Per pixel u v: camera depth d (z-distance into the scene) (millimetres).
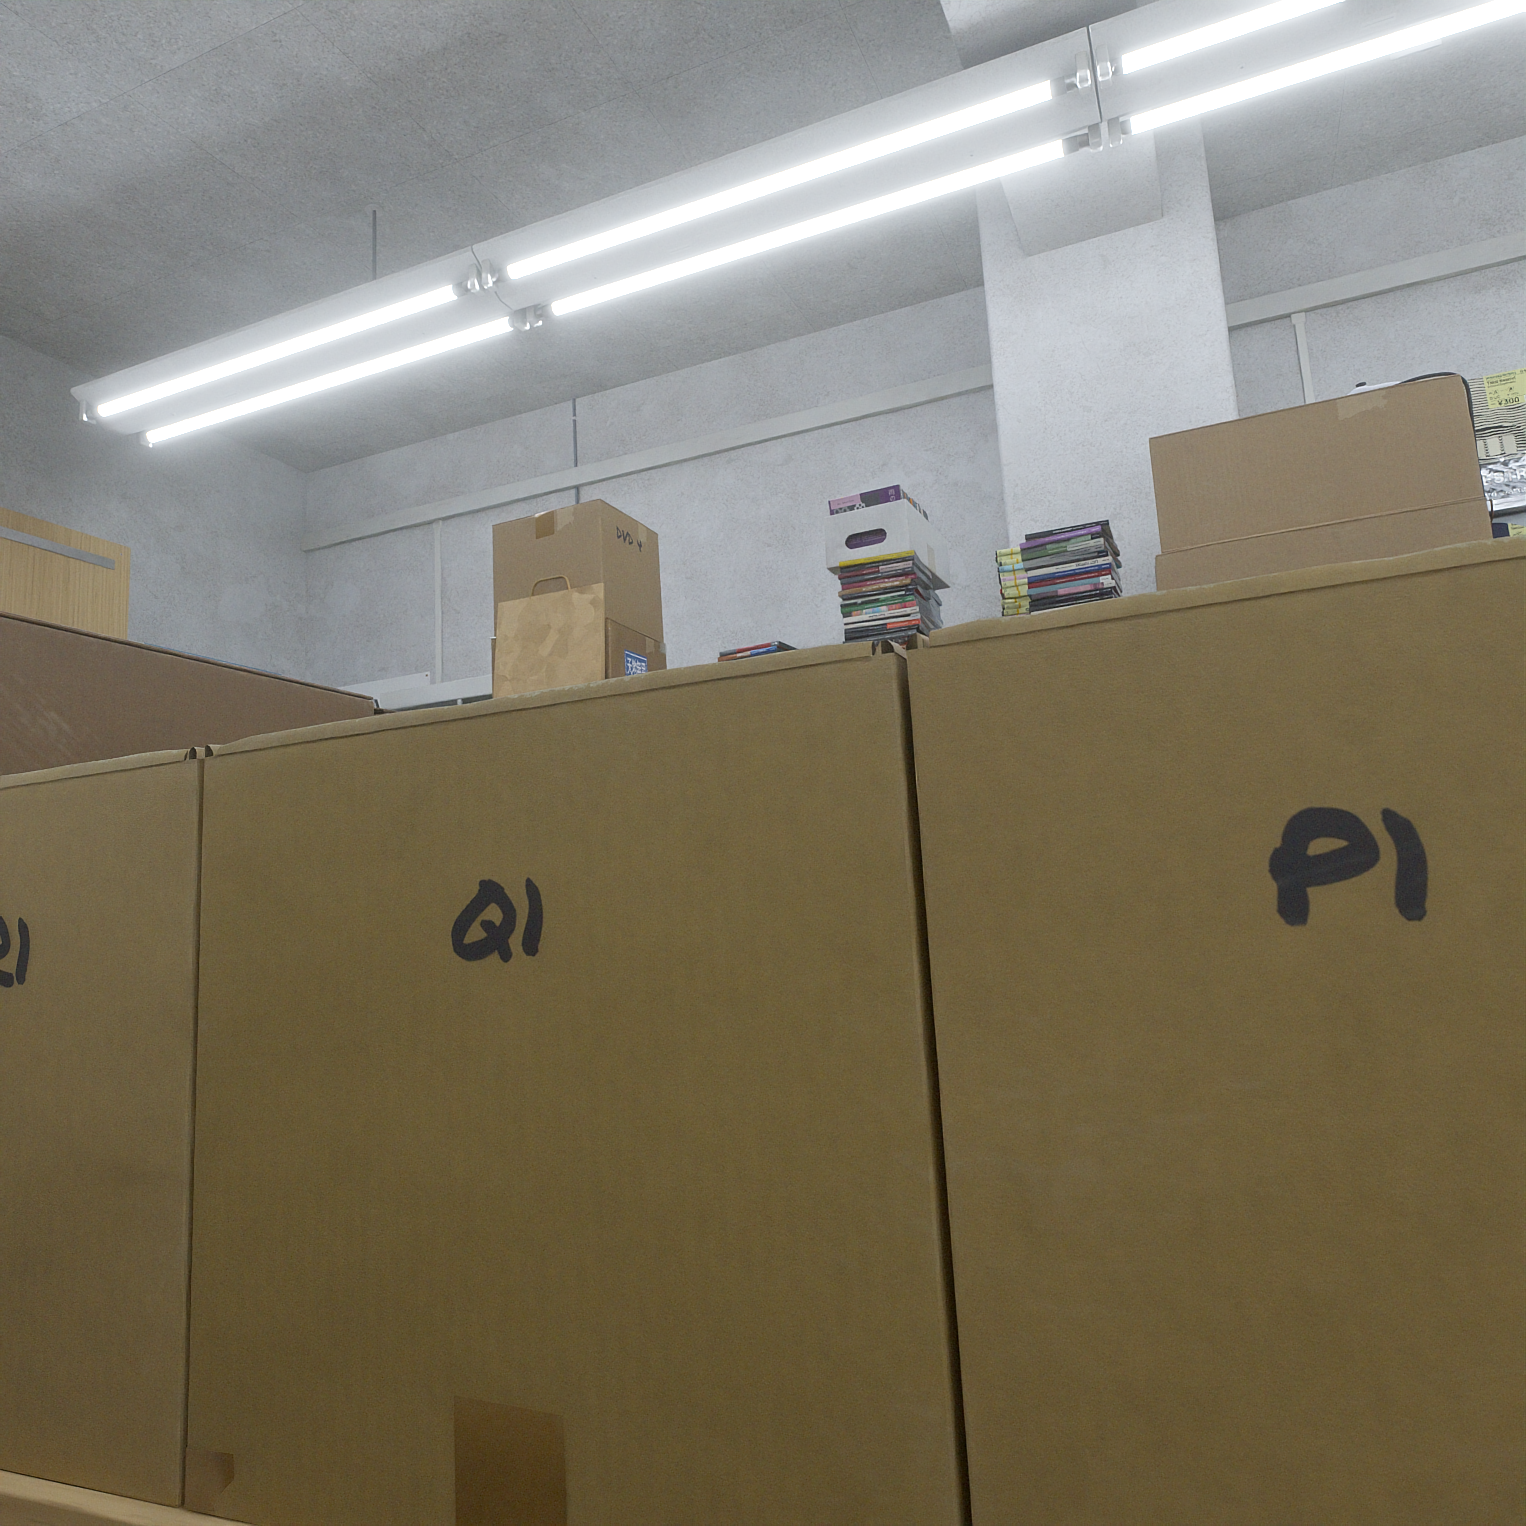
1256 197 2695
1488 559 315
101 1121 510
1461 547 320
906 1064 364
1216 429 1864
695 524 3284
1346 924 317
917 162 1986
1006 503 2437
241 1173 473
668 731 415
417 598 3682
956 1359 356
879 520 2052
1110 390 2373
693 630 3243
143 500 3331
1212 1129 325
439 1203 430
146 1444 476
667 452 3325
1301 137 2490
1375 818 317
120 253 2667
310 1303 450
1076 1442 330
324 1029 465
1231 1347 316
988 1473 339
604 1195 401
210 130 2285
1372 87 2347
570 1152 409
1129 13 1765
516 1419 405
